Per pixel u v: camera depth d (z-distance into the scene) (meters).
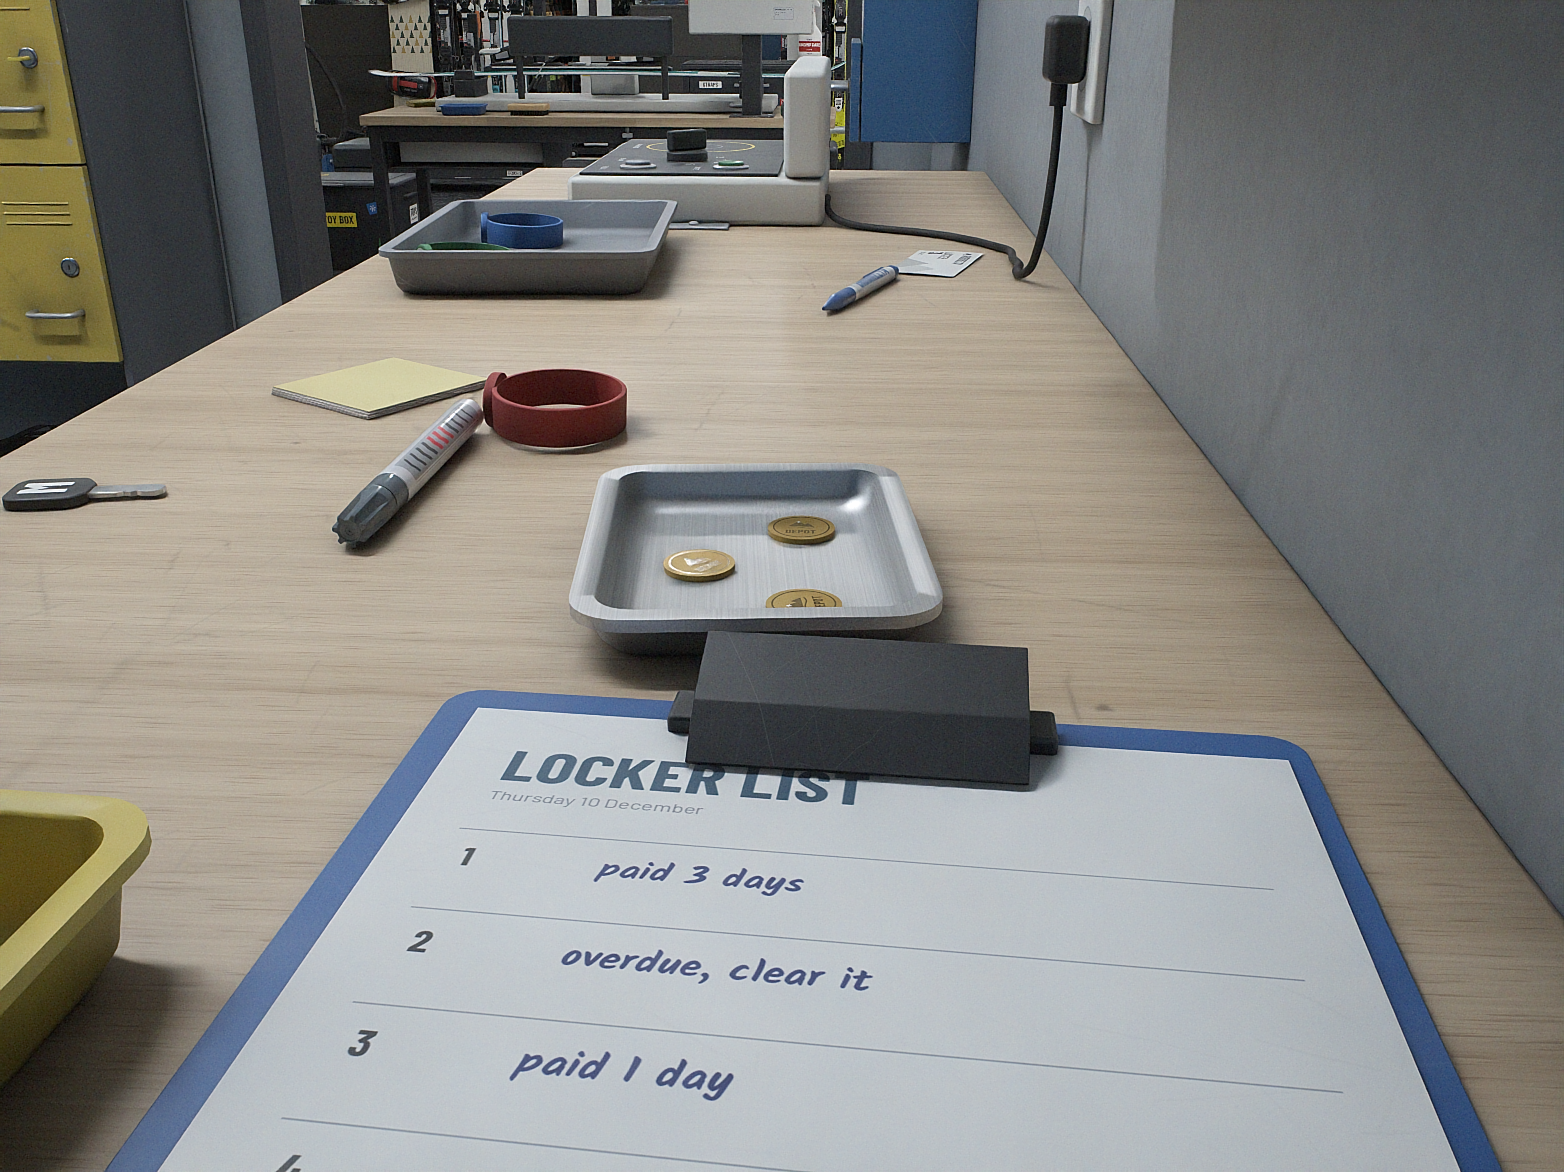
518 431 0.584
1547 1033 0.256
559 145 4.554
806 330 0.800
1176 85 0.655
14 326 2.302
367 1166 0.221
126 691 0.382
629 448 0.589
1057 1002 0.258
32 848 0.272
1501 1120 0.236
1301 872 0.297
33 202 2.215
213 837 0.316
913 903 0.286
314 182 2.754
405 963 0.268
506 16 9.856
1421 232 0.373
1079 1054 0.245
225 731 0.361
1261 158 0.518
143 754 0.350
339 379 0.679
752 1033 0.250
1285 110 0.491
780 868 0.298
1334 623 0.427
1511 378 0.321
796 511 0.504
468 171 6.162
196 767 0.344
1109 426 0.621
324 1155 0.223
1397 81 0.391
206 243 2.605
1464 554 0.343
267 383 0.688
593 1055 0.245
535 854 0.302
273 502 0.525
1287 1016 0.255
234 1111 0.232
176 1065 0.248
